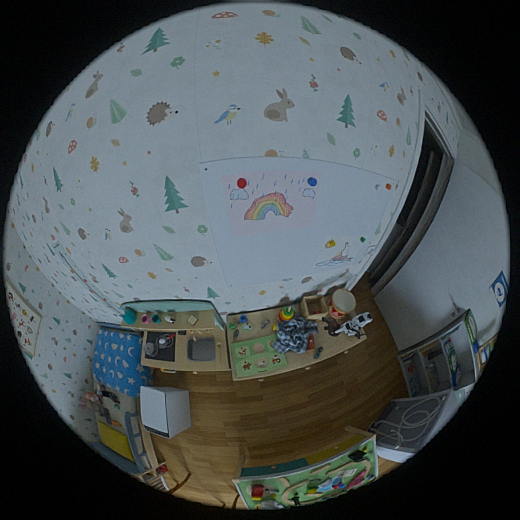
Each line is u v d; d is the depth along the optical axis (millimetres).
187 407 745
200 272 601
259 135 286
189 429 583
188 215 410
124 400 462
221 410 808
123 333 932
